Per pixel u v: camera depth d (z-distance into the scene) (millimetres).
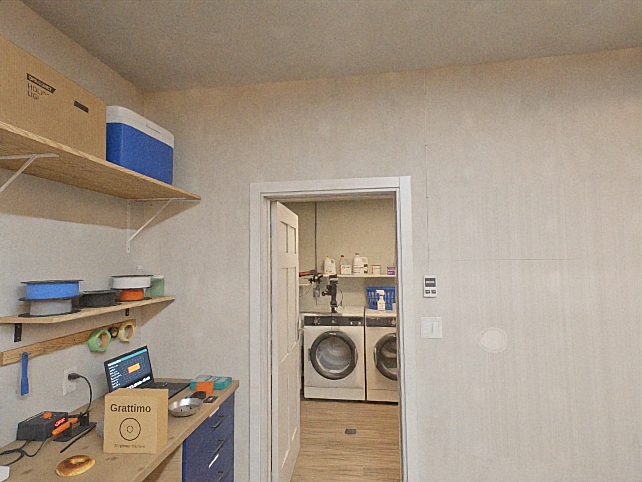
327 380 3849
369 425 3303
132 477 1132
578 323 1801
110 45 1739
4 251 1362
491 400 1840
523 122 1886
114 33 1650
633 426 1746
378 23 1593
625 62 1832
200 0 1445
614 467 1749
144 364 1937
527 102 1889
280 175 2063
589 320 1795
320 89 2054
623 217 1797
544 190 1855
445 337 1887
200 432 1594
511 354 1837
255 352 2017
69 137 1239
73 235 1670
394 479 2502
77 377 1625
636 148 1805
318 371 3819
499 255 1870
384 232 4675
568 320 1808
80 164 1313
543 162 1862
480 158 1908
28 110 1088
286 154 2064
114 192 1837
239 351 2044
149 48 1762
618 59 1838
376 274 4424
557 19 1597
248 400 2022
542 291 1832
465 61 1910
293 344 2765
